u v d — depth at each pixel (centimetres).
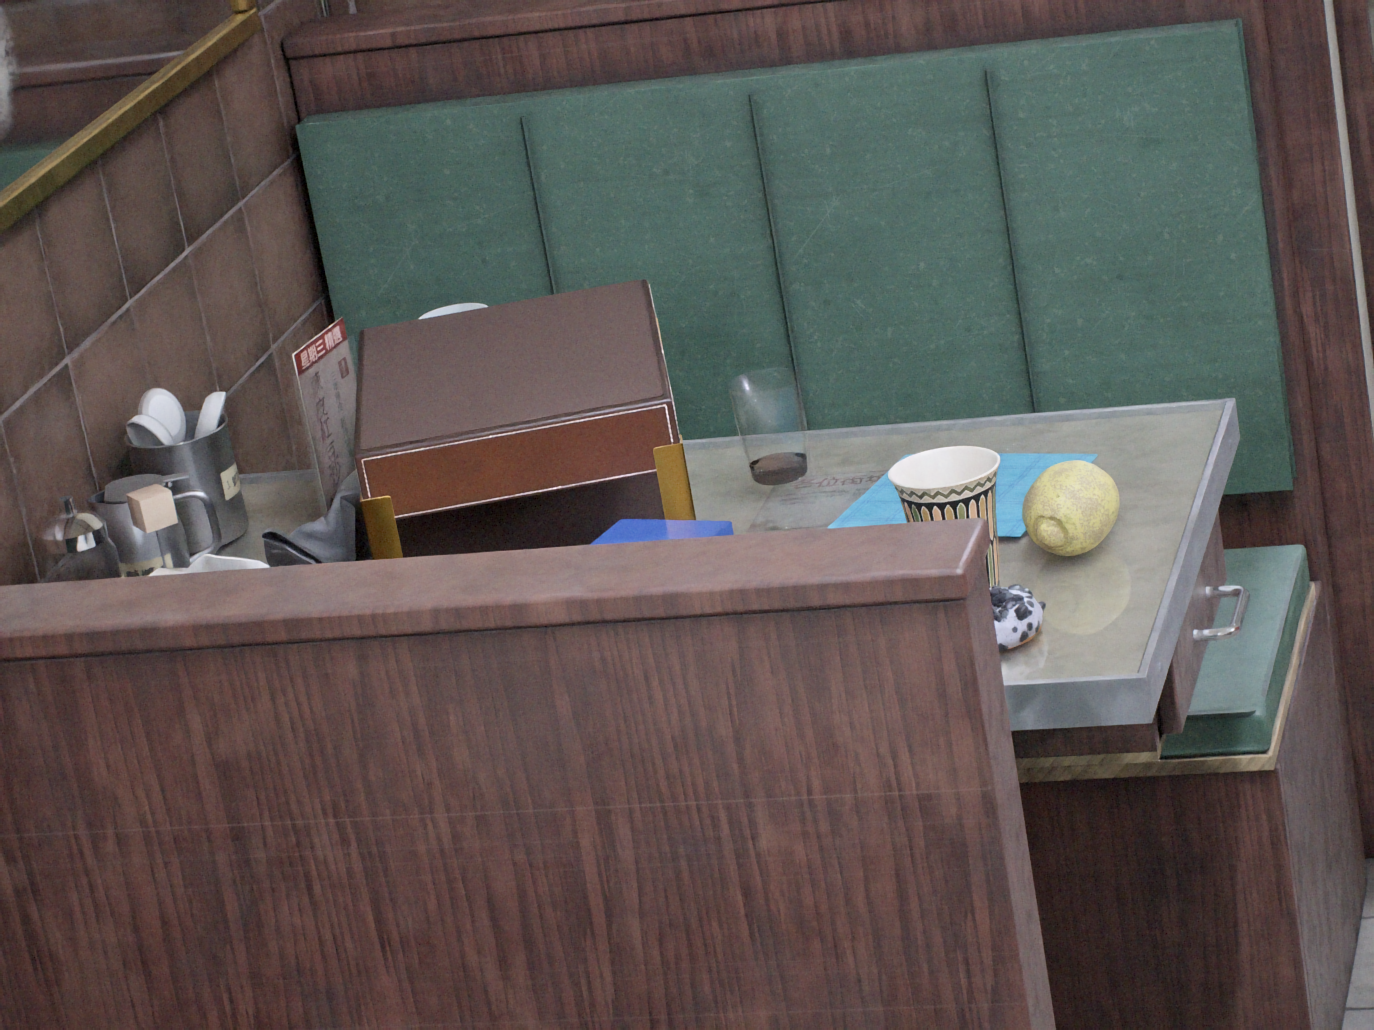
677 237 402.9
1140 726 312.2
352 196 410.1
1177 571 315.4
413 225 409.6
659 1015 255.7
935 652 241.3
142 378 370.6
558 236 406.0
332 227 412.0
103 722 257.4
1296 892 371.0
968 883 246.7
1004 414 401.8
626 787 249.9
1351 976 405.9
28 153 347.4
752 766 247.2
